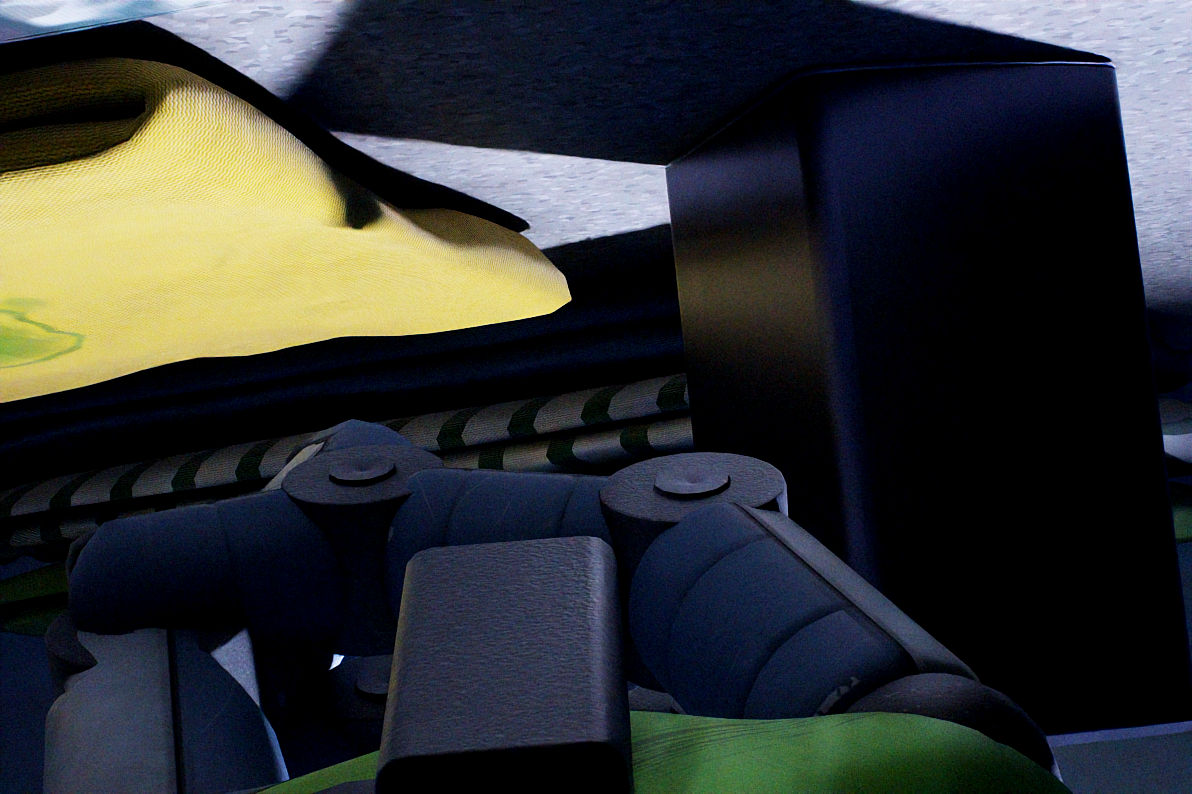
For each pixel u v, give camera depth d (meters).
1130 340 0.453
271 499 0.242
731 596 0.212
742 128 0.472
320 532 0.240
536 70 0.432
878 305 0.441
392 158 0.485
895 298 0.441
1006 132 0.451
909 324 0.441
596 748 0.140
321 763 0.247
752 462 0.238
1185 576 0.882
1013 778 0.173
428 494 0.239
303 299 0.532
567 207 0.546
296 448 0.296
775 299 0.461
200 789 0.205
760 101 0.463
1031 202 0.450
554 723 0.143
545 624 0.155
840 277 0.441
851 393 0.439
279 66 0.414
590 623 0.155
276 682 0.246
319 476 0.246
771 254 0.462
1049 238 0.450
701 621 0.213
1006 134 0.451
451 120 0.461
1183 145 0.545
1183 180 0.583
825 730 0.175
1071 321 0.449
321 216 0.443
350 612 0.242
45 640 0.238
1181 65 0.474
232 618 0.238
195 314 0.532
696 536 0.223
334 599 0.241
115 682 0.226
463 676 0.149
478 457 0.639
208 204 0.415
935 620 0.434
